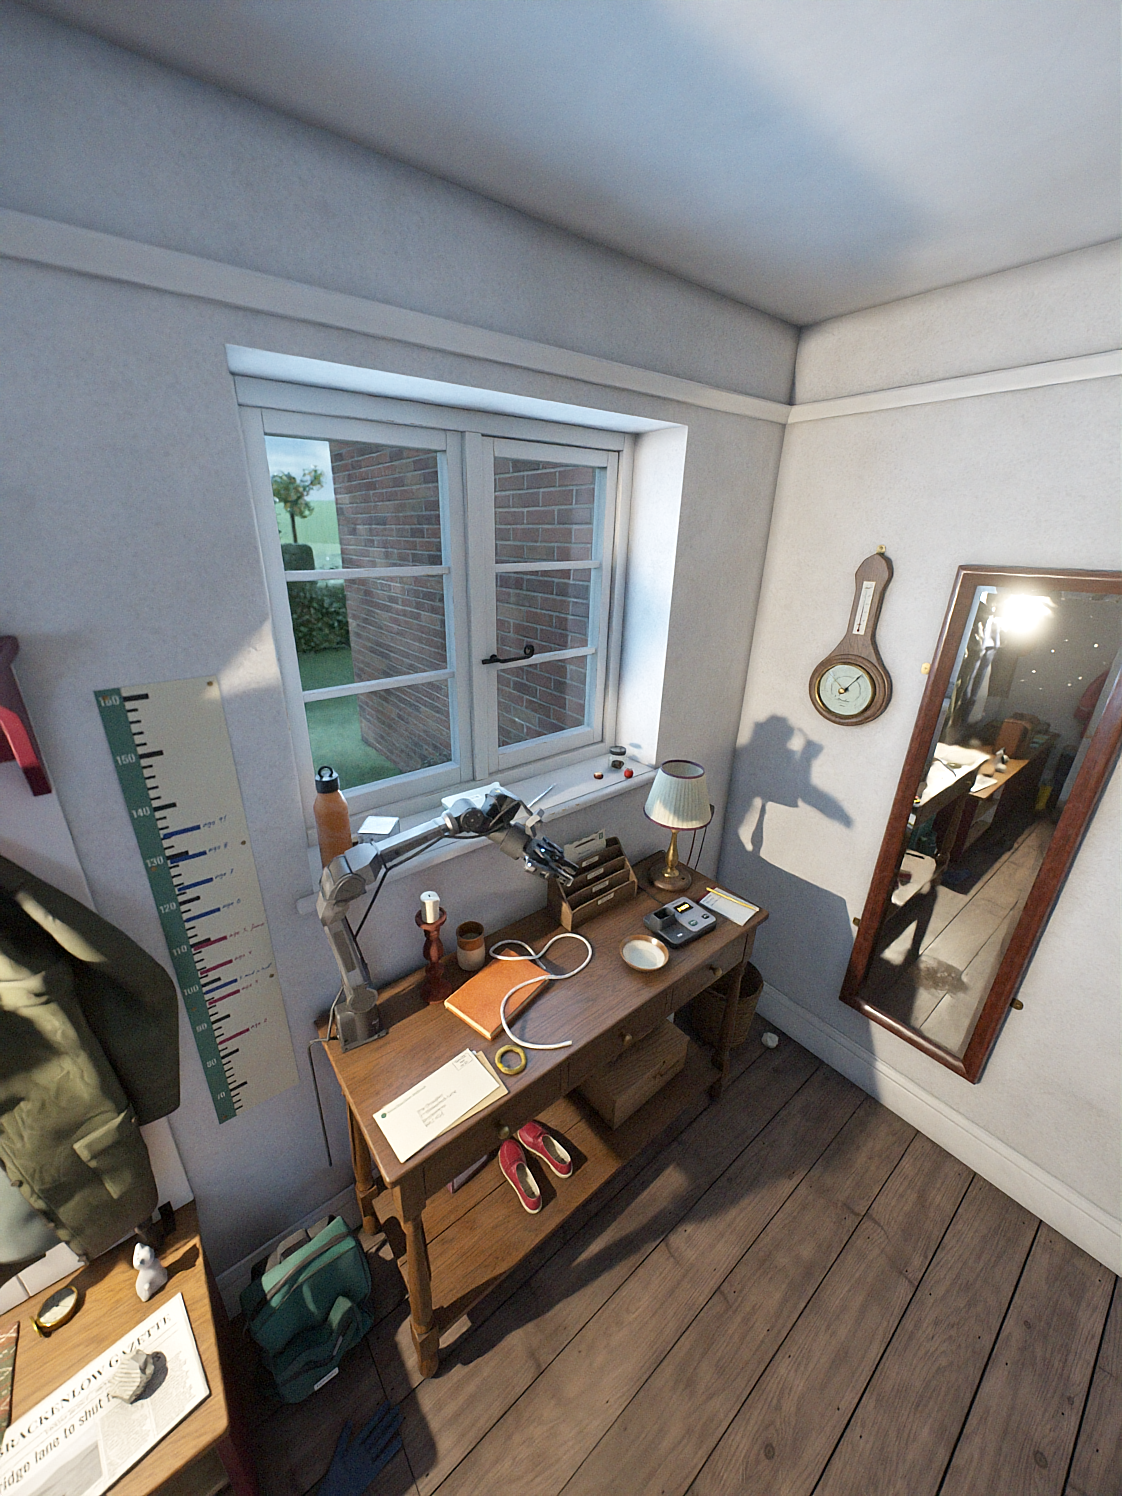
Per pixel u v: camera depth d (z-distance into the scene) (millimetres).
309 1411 1222
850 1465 1156
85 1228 974
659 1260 1478
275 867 1110
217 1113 1193
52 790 842
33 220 660
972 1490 1127
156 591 859
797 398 1646
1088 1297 1412
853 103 759
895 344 1430
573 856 1586
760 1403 1237
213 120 745
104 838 914
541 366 1129
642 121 795
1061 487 1244
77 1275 1085
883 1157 1726
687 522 1548
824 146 845
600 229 1082
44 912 812
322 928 1217
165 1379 948
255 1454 1165
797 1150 1743
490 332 1033
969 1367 1293
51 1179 914
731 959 1594
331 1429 1198
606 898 1586
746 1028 2052
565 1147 1592
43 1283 1058
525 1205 1443
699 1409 1228
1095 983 1381
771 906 2100
